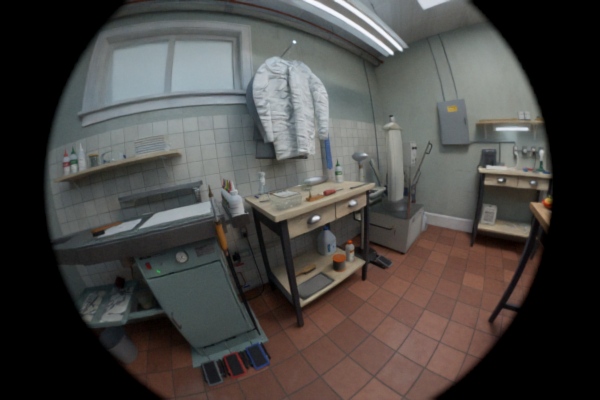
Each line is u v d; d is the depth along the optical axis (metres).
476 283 0.741
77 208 0.503
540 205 0.250
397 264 1.345
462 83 1.168
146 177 0.824
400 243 1.468
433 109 1.606
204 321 0.605
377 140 2.197
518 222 0.819
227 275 0.690
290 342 0.767
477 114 1.137
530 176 0.572
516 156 0.819
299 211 0.747
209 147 1.051
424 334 0.591
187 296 0.567
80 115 0.445
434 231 1.719
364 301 1.021
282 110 1.024
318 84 1.121
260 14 1.000
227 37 1.038
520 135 0.726
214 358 0.597
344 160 1.815
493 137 1.035
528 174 0.581
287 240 0.759
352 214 1.982
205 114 1.011
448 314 0.640
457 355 0.344
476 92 1.059
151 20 0.587
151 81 0.809
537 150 0.560
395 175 1.566
